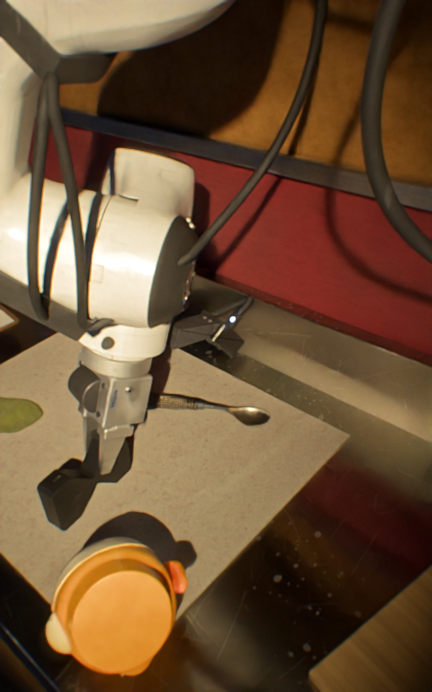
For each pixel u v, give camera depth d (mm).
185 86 669
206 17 294
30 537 584
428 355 630
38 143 316
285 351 753
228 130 657
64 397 756
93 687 468
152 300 420
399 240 596
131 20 283
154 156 481
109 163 499
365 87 197
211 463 650
